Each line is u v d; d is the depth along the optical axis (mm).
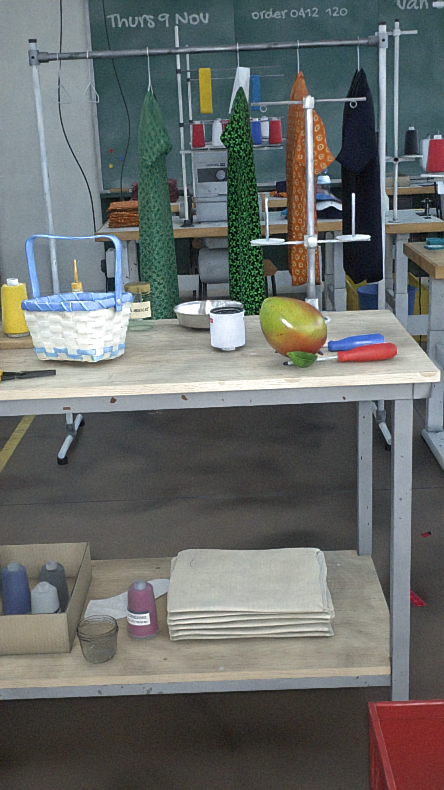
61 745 1931
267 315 1613
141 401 1615
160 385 1594
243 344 1783
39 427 3933
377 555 2678
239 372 1637
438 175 2827
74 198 6348
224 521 2948
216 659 1816
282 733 1936
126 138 6212
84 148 6252
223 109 6155
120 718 2009
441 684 2072
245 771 1830
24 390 1598
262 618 1872
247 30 6013
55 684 1784
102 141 6219
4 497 3219
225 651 1842
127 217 4254
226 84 6109
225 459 3471
